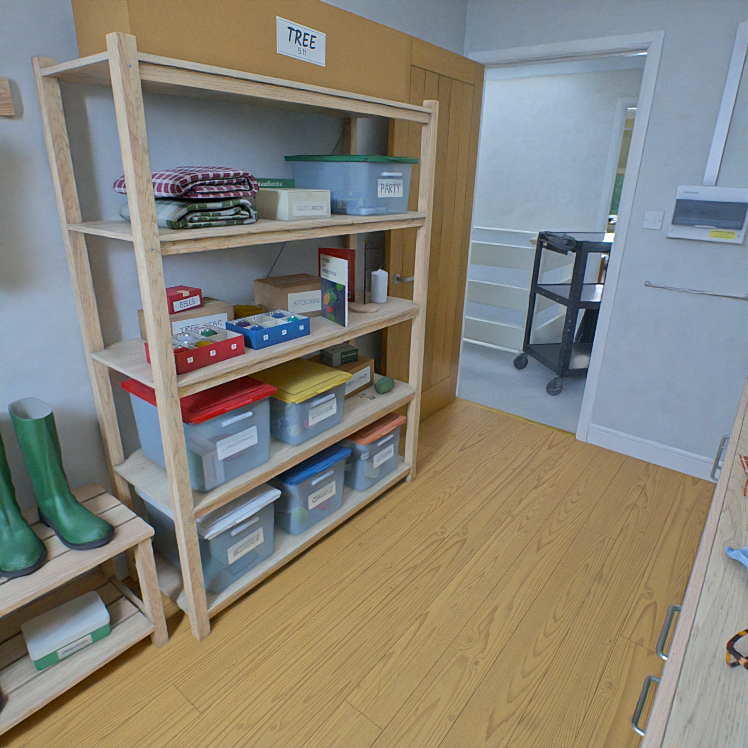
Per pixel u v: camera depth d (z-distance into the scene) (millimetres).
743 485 949
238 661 1582
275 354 1594
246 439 1624
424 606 1804
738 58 2058
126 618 1595
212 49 1282
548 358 3706
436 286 2870
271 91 1358
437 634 1694
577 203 4561
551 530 2207
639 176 2426
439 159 2582
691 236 2293
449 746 1357
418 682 1530
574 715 1442
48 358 1510
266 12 1376
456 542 2123
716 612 666
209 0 1244
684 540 2159
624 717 1437
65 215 1395
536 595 1861
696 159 2267
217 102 1730
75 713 1411
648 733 517
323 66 1579
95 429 1679
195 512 1498
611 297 2641
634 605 1823
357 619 1745
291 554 1911
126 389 1646
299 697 1477
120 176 1543
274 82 1345
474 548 2091
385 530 2185
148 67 1098
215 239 1337
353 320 1944
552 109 4472
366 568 1972
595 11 2347
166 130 1618
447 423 3135
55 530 1425
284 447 1834
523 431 3058
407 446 2470
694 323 2452
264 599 1816
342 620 1739
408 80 2226
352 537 2138
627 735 1390
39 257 1426
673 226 2326
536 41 2540
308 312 1951
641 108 2330
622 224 2514
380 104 1702
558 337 4858
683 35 2171
